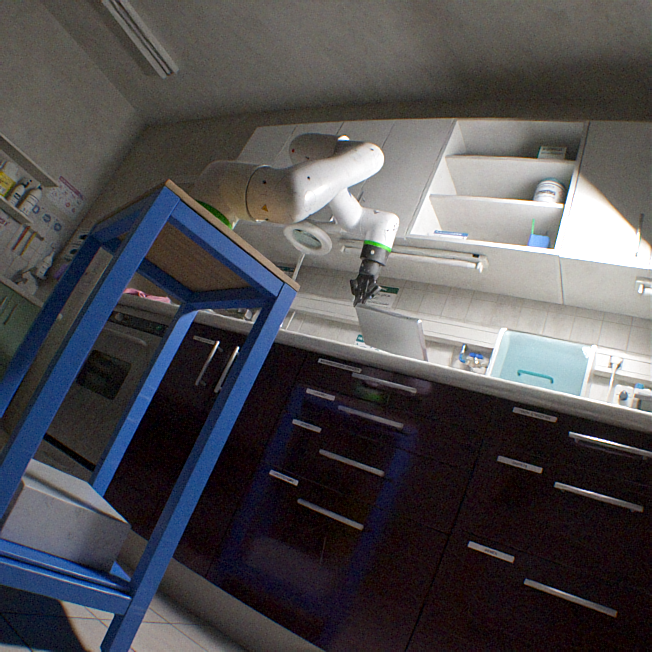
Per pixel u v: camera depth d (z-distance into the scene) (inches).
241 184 44.45
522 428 47.82
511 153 88.13
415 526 47.62
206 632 50.40
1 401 42.25
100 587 32.83
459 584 43.41
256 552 52.92
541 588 39.09
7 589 36.88
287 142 104.09
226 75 131.89
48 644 31.86
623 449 41.52
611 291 67.95
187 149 148.17
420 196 81.41
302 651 48.10
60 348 31.44
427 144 86.66
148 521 60.55
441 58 101.09
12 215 134.29
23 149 135.26
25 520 31.60
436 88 109.16
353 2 96.59
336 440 55.53
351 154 52.54
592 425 45.08
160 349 53.04
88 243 47.21
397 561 46.68
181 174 142.20
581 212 67.71
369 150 55.07
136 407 50.99
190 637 46.72
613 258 62.55
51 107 139.26
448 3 88.59
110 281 32.69
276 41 114.29
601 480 42.51
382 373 57.14
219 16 112.95
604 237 64.46
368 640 44.10
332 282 98.05
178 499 36.34
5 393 42.48
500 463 47.14
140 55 136.31
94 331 32.08
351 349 58.91
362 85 117.33
